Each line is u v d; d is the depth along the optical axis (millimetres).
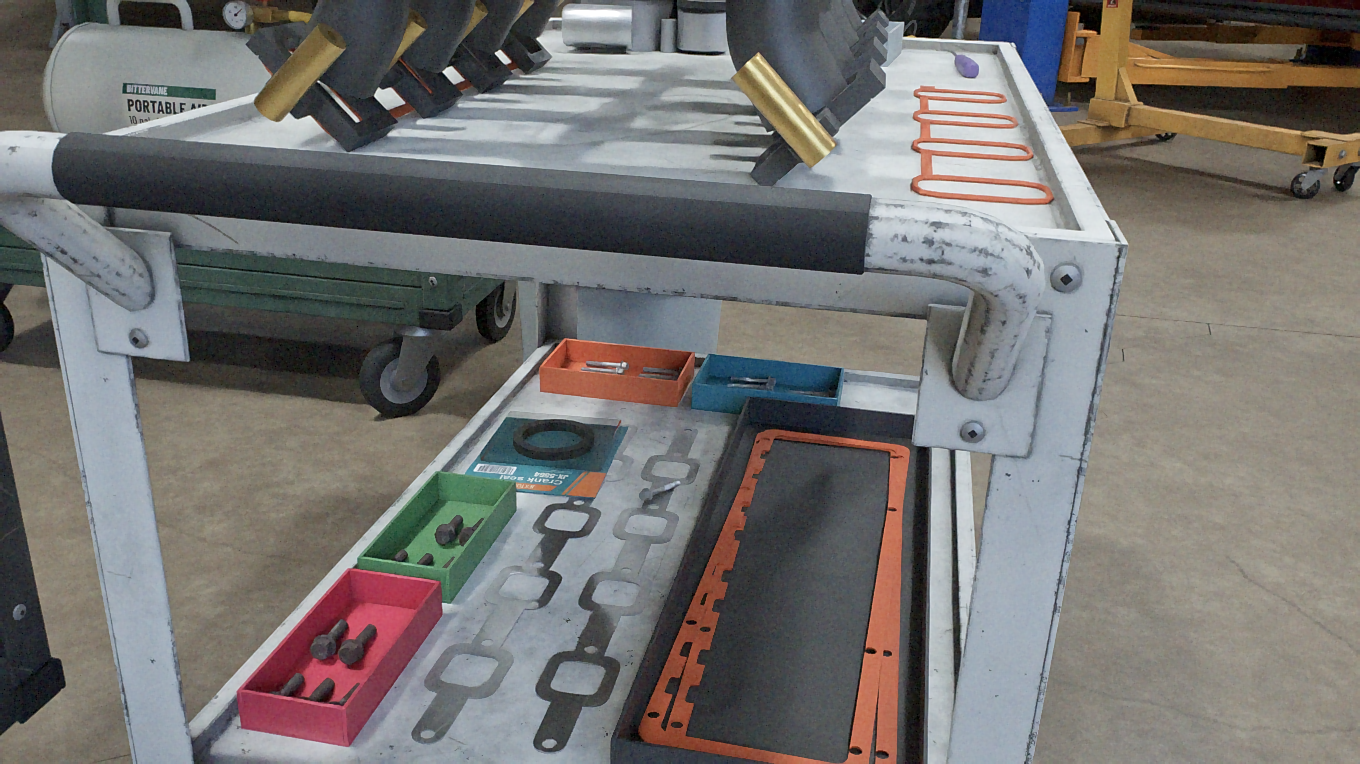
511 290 2143
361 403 1865
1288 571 1477
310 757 733
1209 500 1652
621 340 1526
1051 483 510
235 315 2228
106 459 610
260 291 1768
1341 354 2237
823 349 2166
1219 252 2902
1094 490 1668
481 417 1191
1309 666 1289
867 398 1304
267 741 745
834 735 765
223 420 1787
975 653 548
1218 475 1728
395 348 1772
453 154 641
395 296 1727
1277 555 1514
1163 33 6672
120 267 537
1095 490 1669
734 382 1326
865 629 879
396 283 1719
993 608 538
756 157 662
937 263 382
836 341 2208
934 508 1068
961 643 851
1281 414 1952
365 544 951
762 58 527
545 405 1255
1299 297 2572
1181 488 1684
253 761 728
